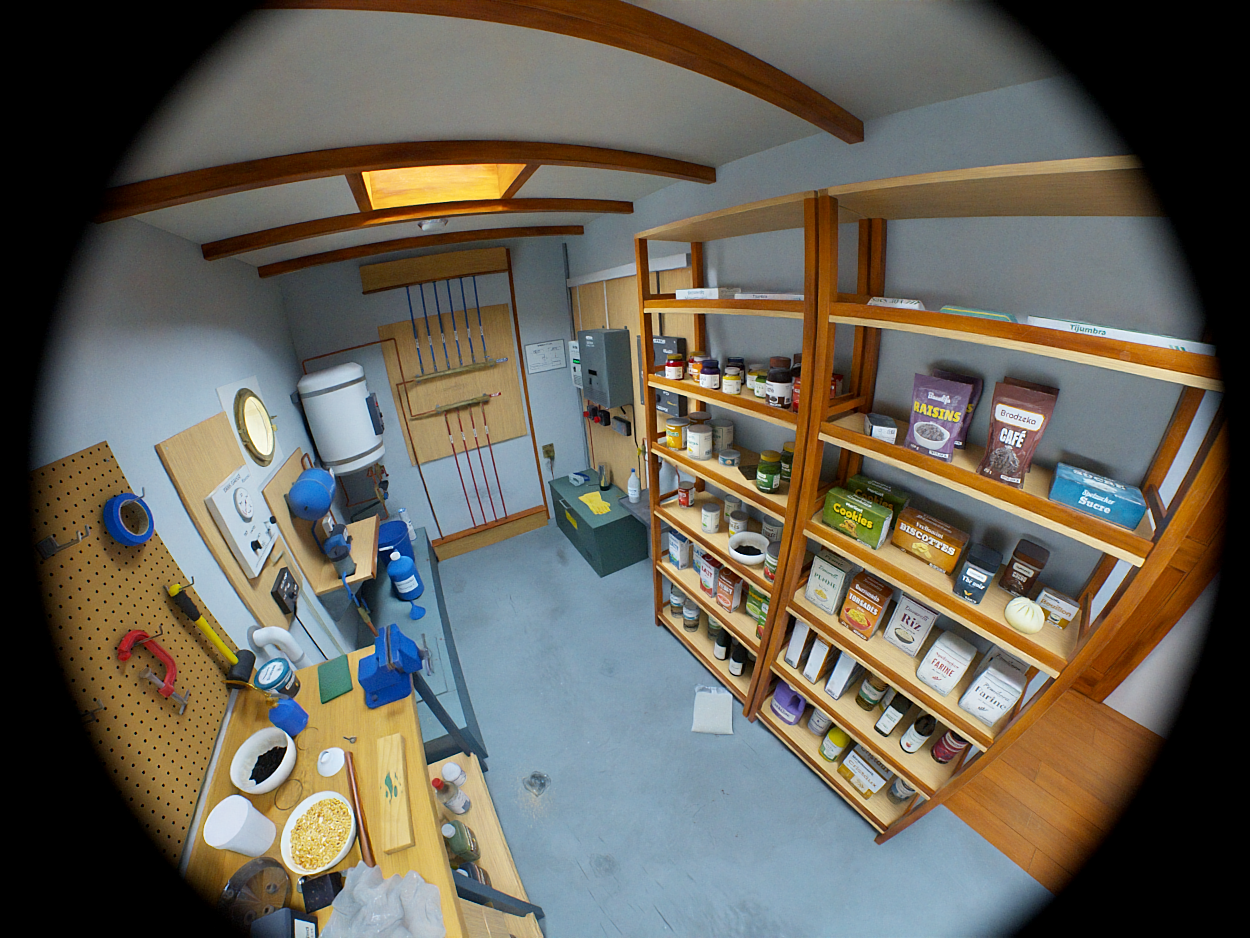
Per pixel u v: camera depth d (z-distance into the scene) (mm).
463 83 538
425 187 1186
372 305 2002
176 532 623
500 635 2091
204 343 869
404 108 571
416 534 2590
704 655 1780
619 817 1164
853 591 977
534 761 1392
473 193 1290
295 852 400
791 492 1012
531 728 1545
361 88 462
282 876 376
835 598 1048
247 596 842
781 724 1379
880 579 1039
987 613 625
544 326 2667
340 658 877
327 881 371
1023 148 455
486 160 852
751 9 382
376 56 394
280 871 382
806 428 914
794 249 1072
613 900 884
